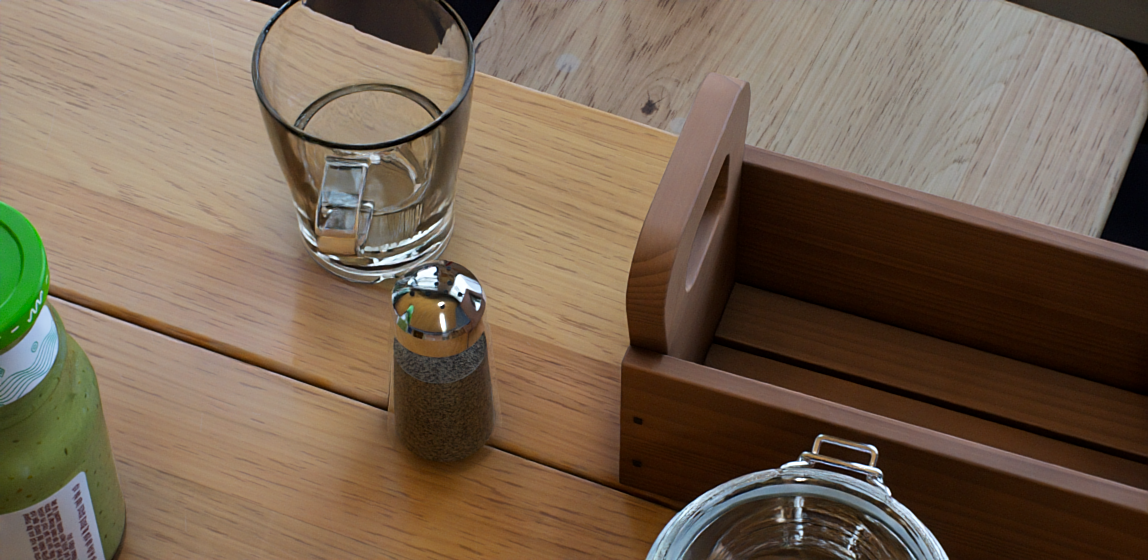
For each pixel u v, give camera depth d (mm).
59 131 1239
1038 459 1139
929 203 1120
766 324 1174
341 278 1197
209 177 1226
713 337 1173
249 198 1220
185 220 1213
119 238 1208
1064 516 1062
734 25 1652
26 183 1224
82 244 1207
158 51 1263
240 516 1135
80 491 1064
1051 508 1061
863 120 1614
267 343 1180
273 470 1147
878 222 1132
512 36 1647
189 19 1273
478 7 2259
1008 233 1113
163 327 1185
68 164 1229
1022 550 1087
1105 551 1070
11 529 1055
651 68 1635
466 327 1087
